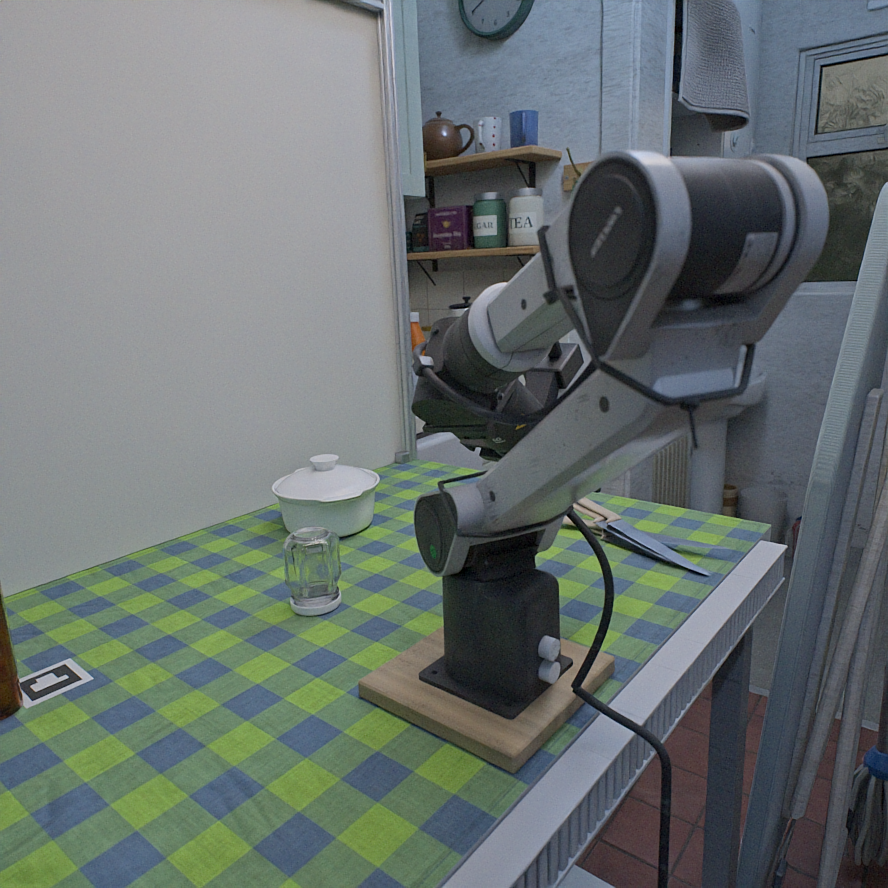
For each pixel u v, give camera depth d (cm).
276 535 90.1
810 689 108.8
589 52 188.3
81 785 47.1
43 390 76.1
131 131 80.0
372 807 44.0
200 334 89.7
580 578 74.2
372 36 105.9
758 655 218.8
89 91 76.1
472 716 49.9
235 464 96.2
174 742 50.9
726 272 28.5
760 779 101.0
